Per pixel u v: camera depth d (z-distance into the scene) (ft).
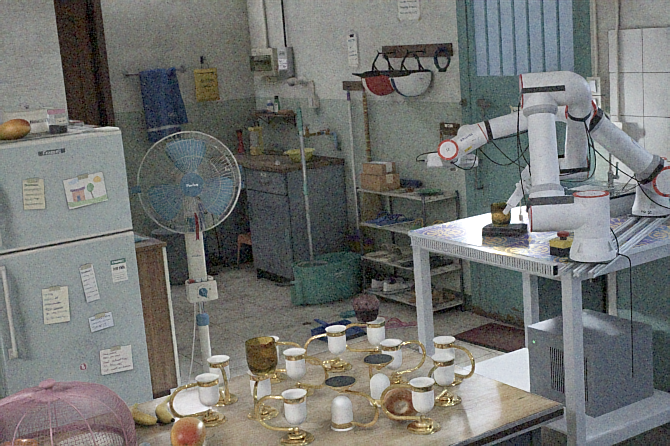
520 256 11.584
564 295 11.197
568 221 10.685
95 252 12.247
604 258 10.680
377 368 8.497
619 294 13.719
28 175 11.688
